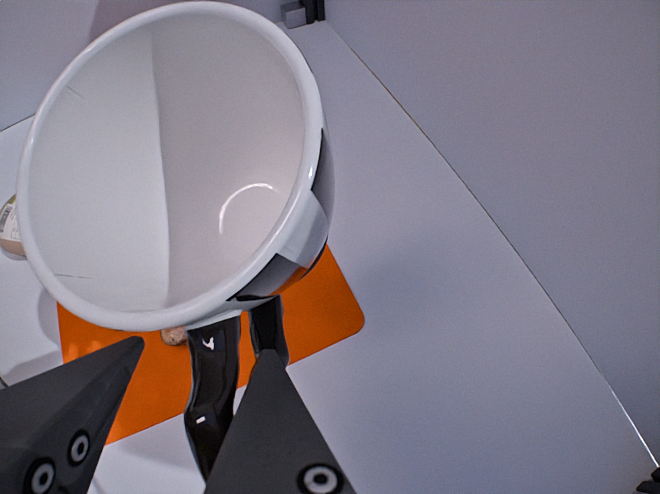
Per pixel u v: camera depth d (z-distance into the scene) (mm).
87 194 113
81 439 65
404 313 387
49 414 58
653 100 202
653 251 246
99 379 74
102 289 95
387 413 340
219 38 101
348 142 502
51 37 477
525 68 295
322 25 649
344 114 529
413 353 367
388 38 484
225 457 56
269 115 139
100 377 74
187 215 162
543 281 393
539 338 371
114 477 309
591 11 213
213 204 170
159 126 133
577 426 327
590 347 354
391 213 446
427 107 473
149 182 142
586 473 305
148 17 91
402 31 445
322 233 109
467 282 403
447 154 477
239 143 159
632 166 238
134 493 303
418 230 435
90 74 97
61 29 476
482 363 360
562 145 294
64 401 63
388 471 315
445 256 418
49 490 54
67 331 375
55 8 446
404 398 346
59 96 93
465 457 319
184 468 316
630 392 315
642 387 298
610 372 336
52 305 393
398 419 337
